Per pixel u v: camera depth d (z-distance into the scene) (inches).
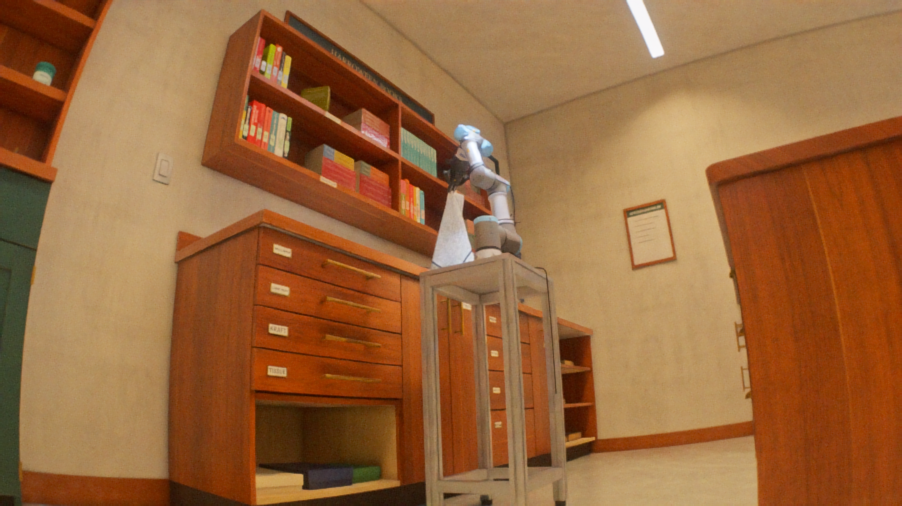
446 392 75.61
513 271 59.18
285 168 74.81
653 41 127.57
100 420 50.34
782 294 29.81
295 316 54.67
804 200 29.96
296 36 81.10
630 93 149.68
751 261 31.72
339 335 59.75
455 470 73.13
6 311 32.51
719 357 117.11
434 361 61.68
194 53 72.85
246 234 54.92
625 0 116.23
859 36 104.08
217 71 76.65
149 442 55.31
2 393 30.51
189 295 60.50
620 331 135.49
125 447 52.22
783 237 30.54
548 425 104.32
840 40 108.27
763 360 29.64
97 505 46.21
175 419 56.75
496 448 84.42
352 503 58.10
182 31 71.06
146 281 60.51
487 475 67.11
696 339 122.07
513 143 172.14
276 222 54.09
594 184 150.71
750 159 32.36
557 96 160.21
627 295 136.76
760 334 30.20
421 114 129.38
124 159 60.20
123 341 55.80
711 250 124.89
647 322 131.45
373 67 115.88
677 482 64.74
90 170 55.42
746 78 126.77
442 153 124.44
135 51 63.06
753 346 30.32
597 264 144.38
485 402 70.46
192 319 58.65
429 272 64.70
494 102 163.58
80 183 53.94
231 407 49.54
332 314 59.54
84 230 53.69
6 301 32.85
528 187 164.53
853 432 24.19
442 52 138.59
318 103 88.50
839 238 27.81
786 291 29.66
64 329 49.03
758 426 28.66
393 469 64.59
